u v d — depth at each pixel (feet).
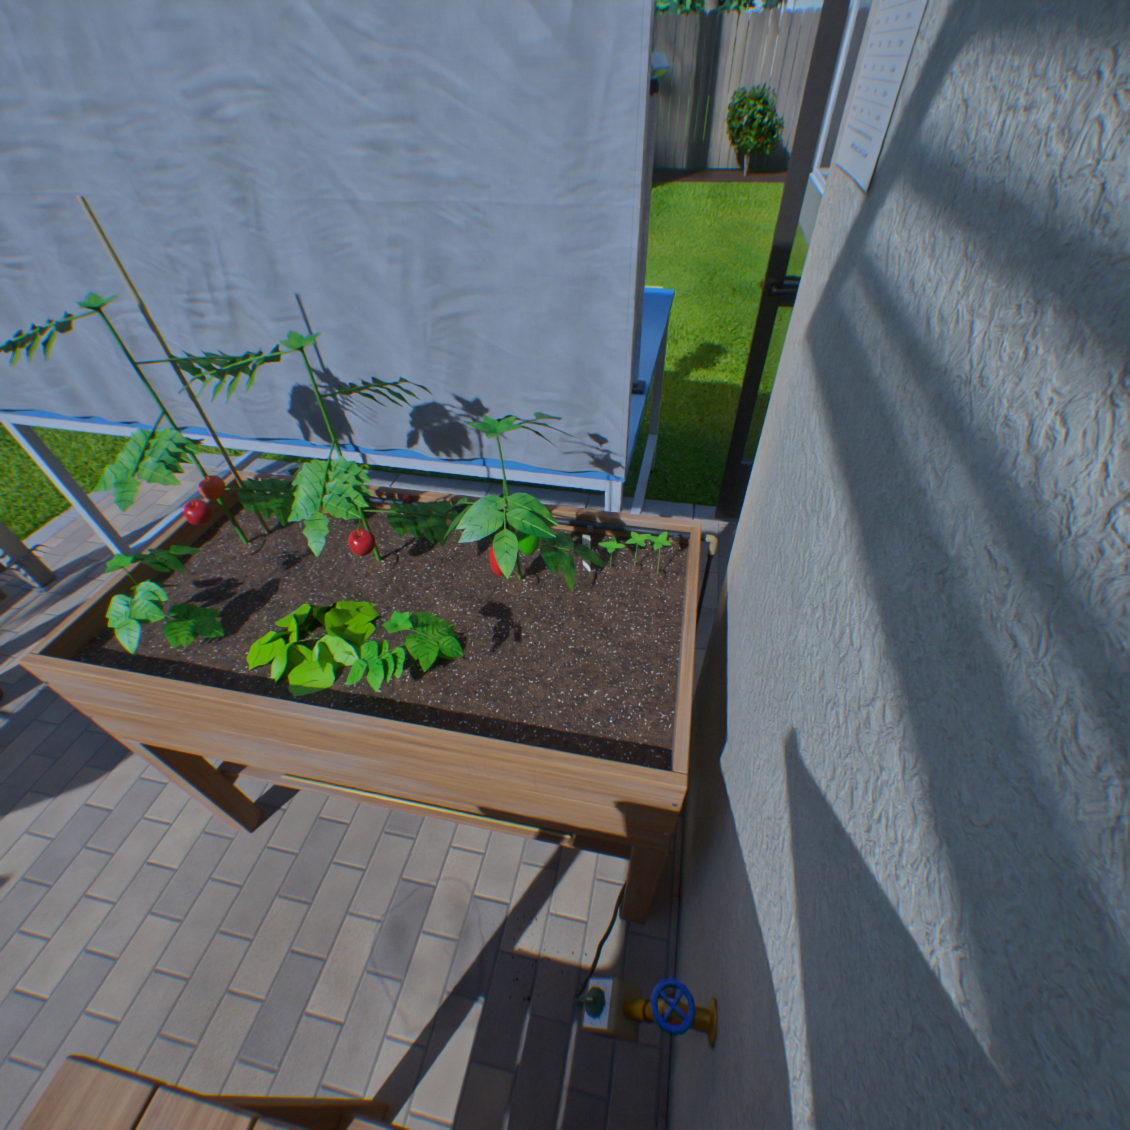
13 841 4.842
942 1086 0.797
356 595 3.577
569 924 4.286
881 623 1.218
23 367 4.532
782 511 2.412
